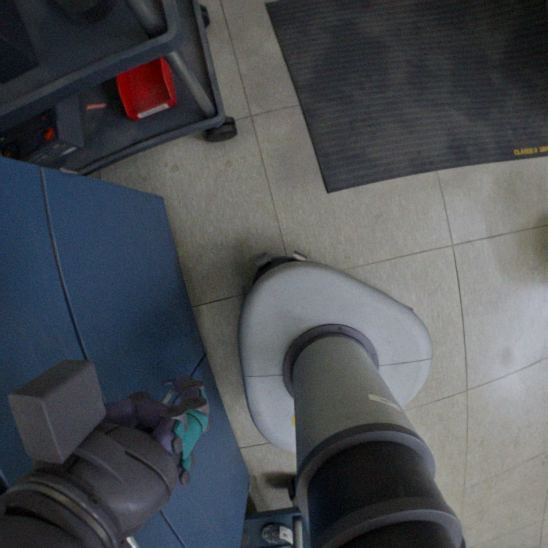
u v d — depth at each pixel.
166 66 0.587
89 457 0.083
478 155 0.805
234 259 0.876
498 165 0.813
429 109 0.780
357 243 0.867
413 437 0.310
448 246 0.866
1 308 0.235
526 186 0.823
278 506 1.044
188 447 0.122
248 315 0.641
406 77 0.762
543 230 0.849
